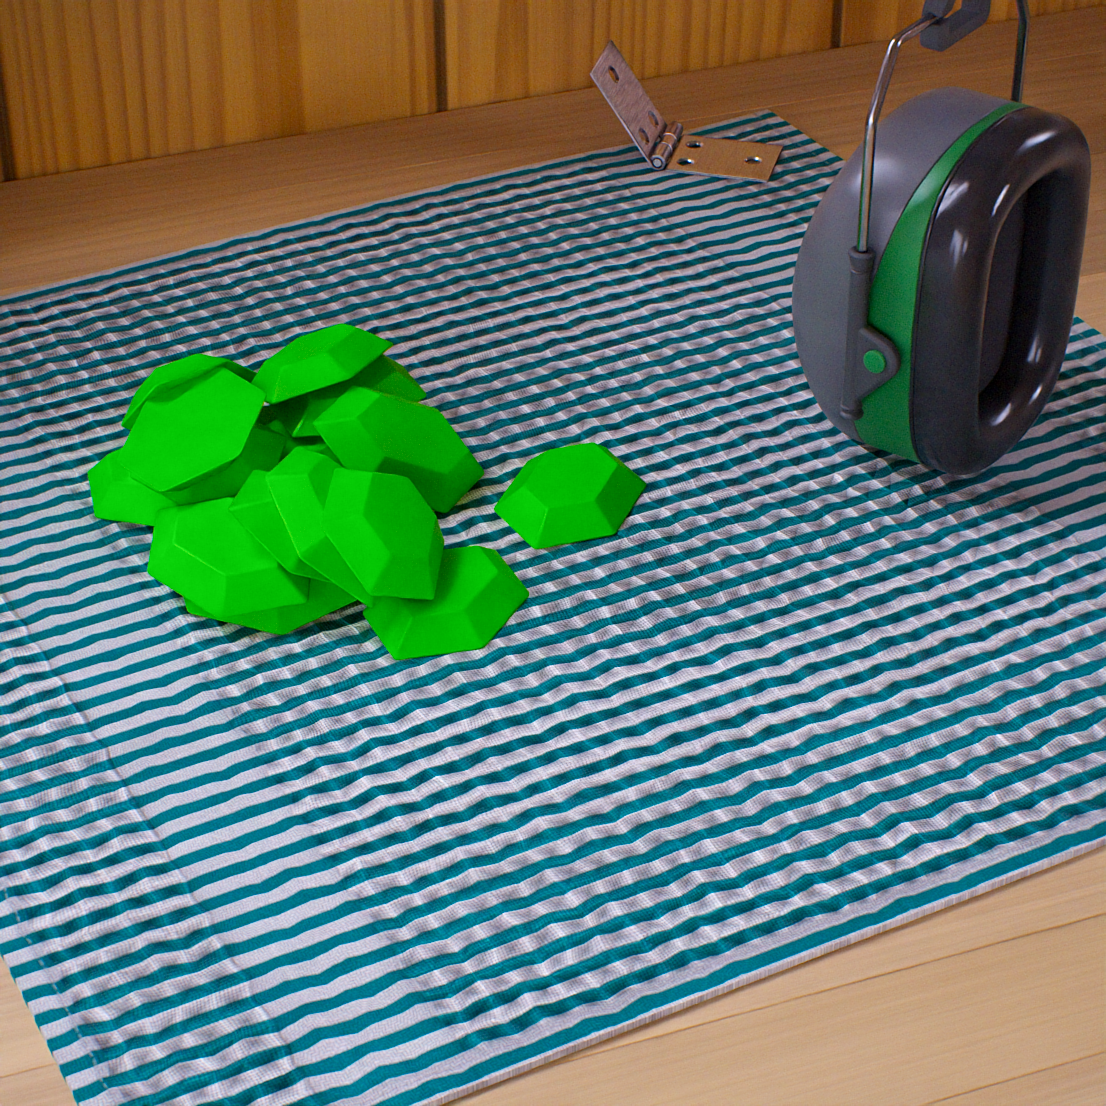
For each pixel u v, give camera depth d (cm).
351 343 80.2
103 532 78.1
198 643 73.5
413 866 65.8
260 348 87.0
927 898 64.8
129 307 89.3
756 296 89.9
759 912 64.4
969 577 76.1
